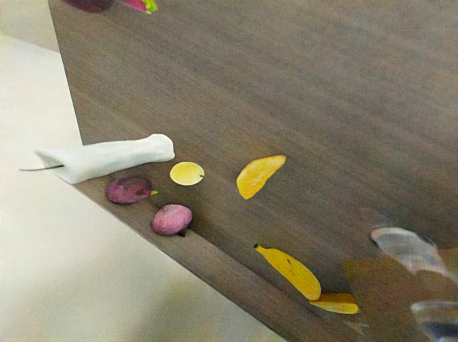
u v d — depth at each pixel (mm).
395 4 71
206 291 242
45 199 246
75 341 152
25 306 156
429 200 108
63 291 175
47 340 146
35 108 426
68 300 171
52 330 151
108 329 167
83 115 245
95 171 116
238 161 161
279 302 267
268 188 164
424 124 88
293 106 112
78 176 107
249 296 252
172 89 148
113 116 212
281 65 102
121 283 204
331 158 120
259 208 188
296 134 121
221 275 260
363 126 101
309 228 170
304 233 178
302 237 183
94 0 107
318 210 152
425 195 107
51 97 513
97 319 170
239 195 190
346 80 92
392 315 115
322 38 87
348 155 114
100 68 173
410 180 106
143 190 225
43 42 942
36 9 836
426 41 73
